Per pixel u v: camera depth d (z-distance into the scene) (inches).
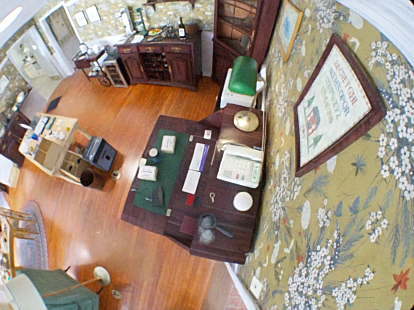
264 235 24.93
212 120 48.71
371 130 7.26
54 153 46.80
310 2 14.44
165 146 46.55
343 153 10.75
